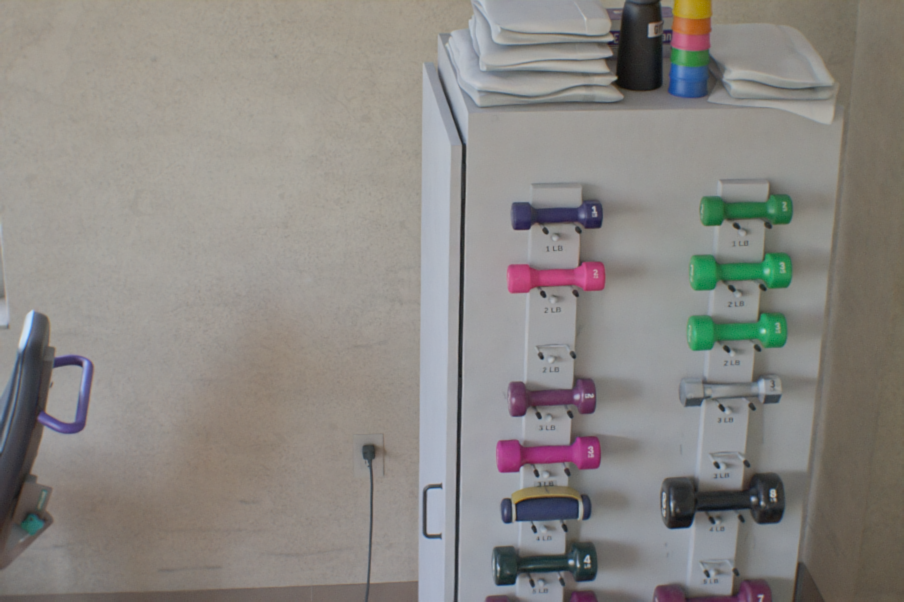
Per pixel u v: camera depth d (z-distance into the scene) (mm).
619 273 3043
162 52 3870
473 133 2918
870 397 4027
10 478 3497
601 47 2948
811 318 3118
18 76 3854
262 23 3871
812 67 3023
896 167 3814
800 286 3091
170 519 4319
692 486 3155
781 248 3059
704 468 3182
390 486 4348
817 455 4430
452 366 3079
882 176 3904
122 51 3859
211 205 4020
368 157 4017
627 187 2984
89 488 4262
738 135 2970
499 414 3123
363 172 4029
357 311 4160
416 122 3997
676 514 3136
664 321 3088
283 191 4026
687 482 3159
